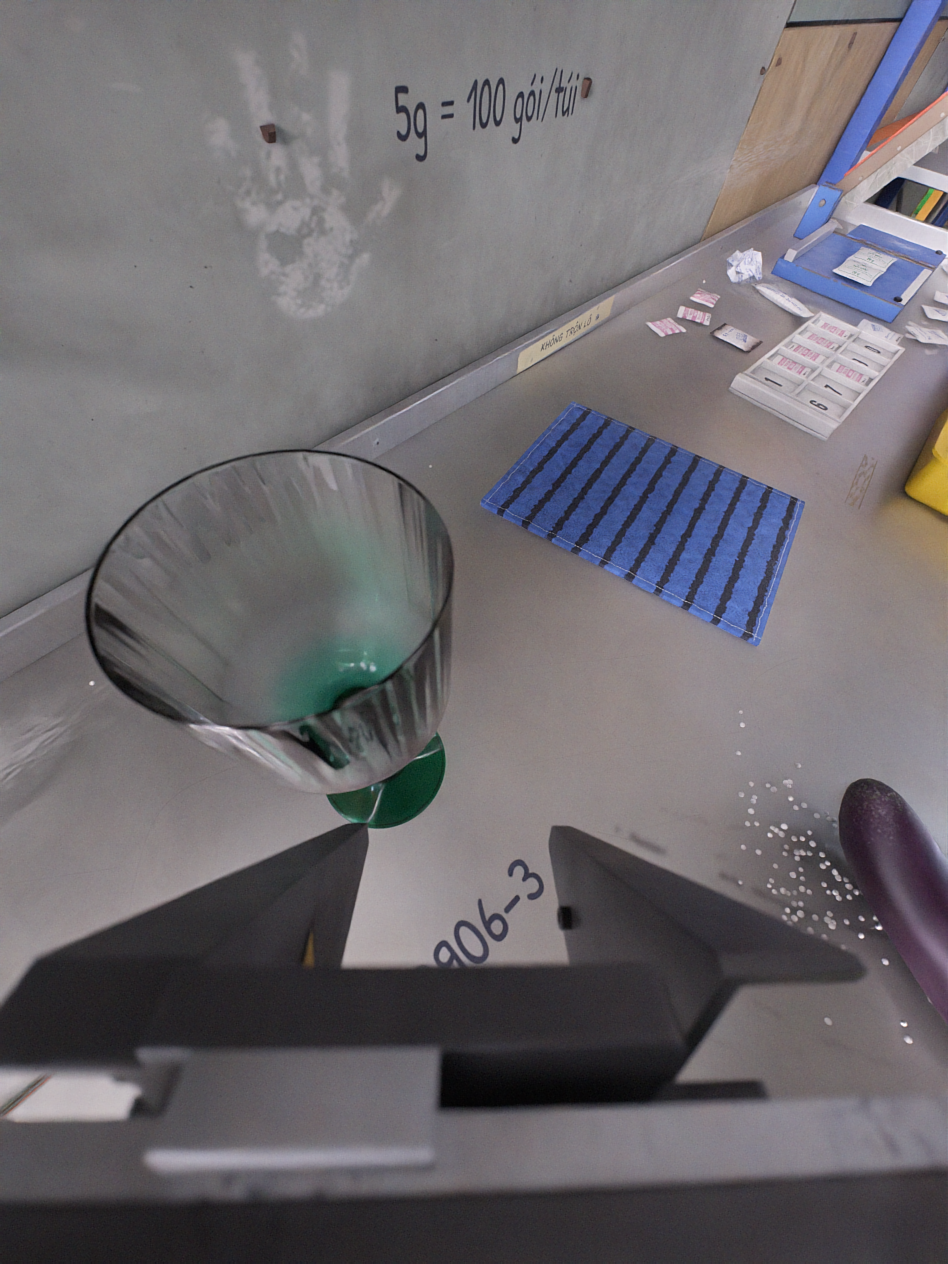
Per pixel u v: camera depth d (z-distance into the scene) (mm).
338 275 300
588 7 314
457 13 257
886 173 694
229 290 258
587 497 403
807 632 352
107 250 210
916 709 325
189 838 246
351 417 382
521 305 458
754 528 401
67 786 253
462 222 346
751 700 318
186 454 297
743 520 405
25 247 191
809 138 742
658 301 623
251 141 225
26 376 216
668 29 379
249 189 236
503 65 295
